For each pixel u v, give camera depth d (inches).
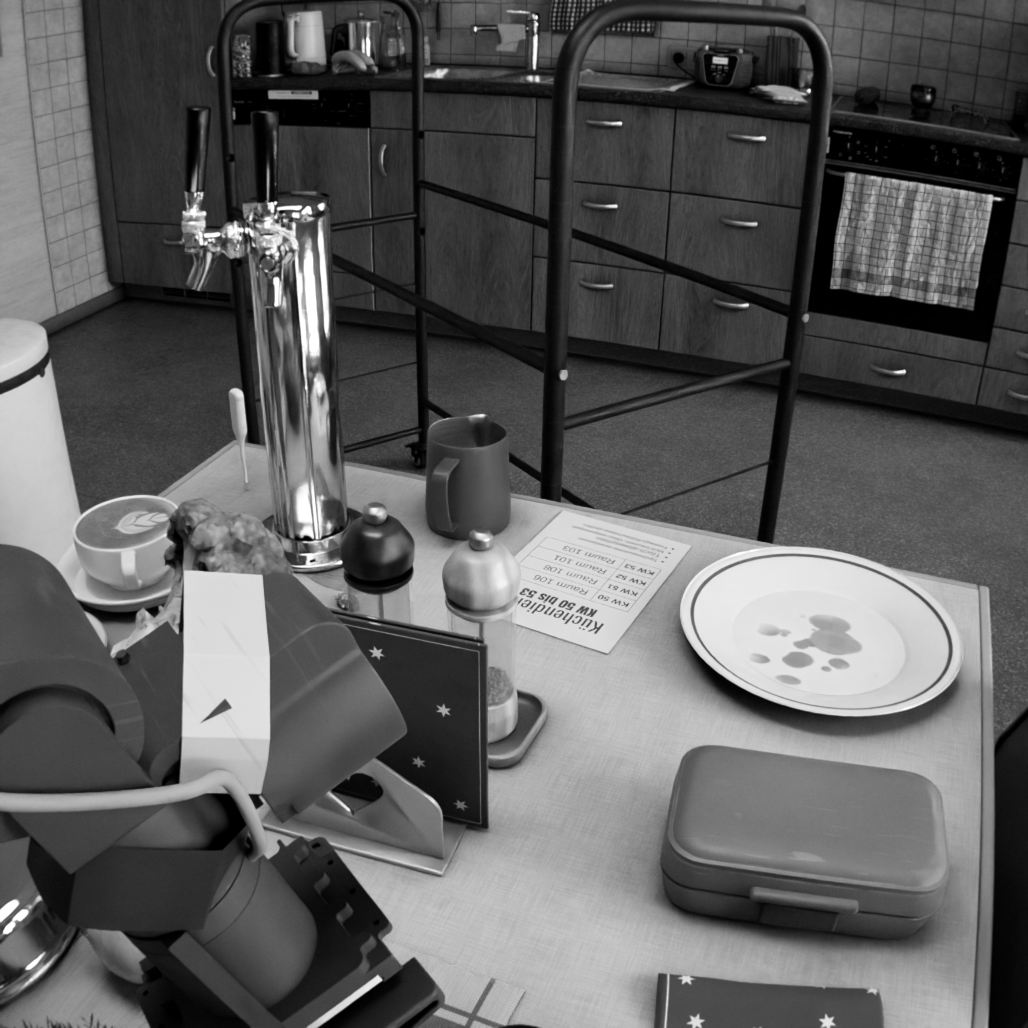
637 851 27.47
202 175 32.76
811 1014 22.15
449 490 40.59
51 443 70.54
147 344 144.18
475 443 42.99
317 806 27.30
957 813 28.54
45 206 141.44
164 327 150.69
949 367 120.20
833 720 32.34
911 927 23.96
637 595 38.39
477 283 137.28
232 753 11.31
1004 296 113.62
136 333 148.47
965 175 108.74
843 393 130.76
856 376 125.13
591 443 117.09
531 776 30.01
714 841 24.53
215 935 12.26
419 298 61.71
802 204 58.48
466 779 27.07
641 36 134.79
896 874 23.51
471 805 27.53
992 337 116.46
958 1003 22.69
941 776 29.96
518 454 114.19
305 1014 13.14
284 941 13.19
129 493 104.63
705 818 25.22
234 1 131.71
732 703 33.09
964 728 31.91
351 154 134.23
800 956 24.25
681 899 25.21
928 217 110.77
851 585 38.52
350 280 143.76
